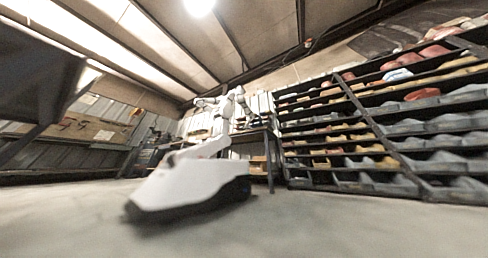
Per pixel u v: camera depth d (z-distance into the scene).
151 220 0.382
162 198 0.431
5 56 0.386
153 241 0.356
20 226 0.451
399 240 0.351
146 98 3.367
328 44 2.352
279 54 2.551
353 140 0.981
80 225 0.454
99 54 2.408
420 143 0.769
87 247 0.332
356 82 1.303
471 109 0.930
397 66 1.089
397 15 1.774
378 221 0.466
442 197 0.649
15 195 0.928
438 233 0.384
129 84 3.088
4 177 1.503
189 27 2.072
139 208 0.432
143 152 2.479
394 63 1.130
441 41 1.047
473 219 0.476
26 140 0.863
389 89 1.040
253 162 1.283
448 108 0.909
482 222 0.452
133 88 3.144
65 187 1.253
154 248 0.326
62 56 0.365
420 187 0.703
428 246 0.325
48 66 0.338
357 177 0.983
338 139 1.030
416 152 0.968
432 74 0.991
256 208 0.614
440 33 1.085
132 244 0.343
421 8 1.608
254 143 1.907
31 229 0.429
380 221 0.466
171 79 3.011
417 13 1.575
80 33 2.040
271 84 2.619
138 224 0.370
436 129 0.778
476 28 0.941
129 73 2.910
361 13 1.944
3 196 0.901
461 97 0.800
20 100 0.645
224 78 3.296
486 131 0.818
